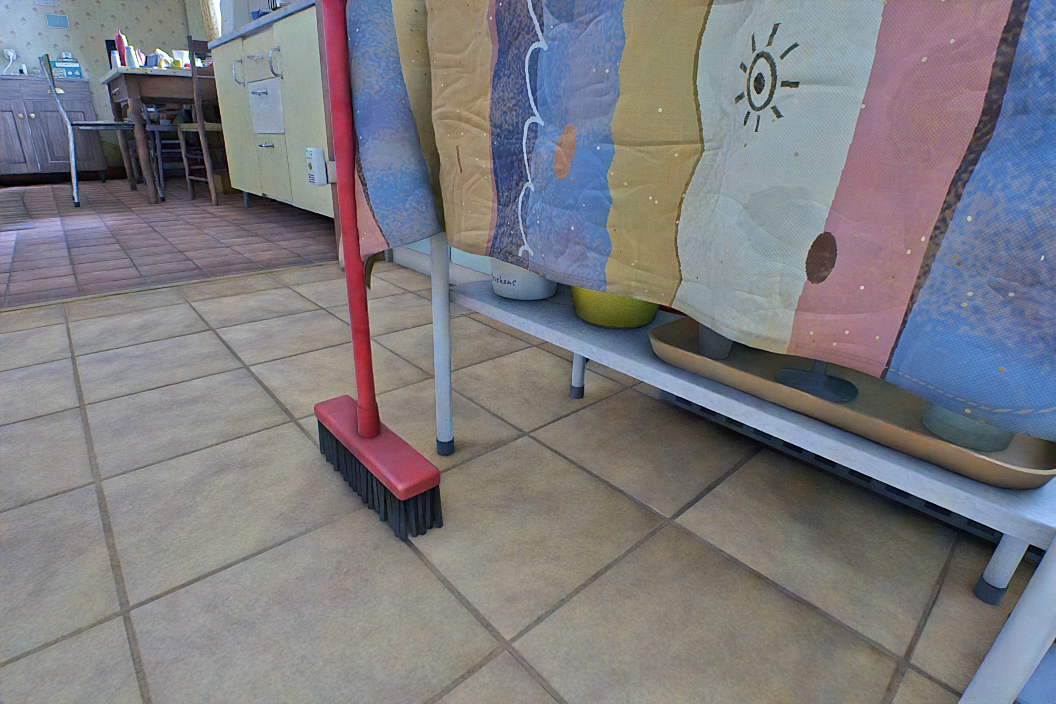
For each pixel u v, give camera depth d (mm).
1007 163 208
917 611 510
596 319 550
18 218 2459
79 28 4015
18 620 457
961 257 229
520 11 396
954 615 505
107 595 491
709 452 774
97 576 511
